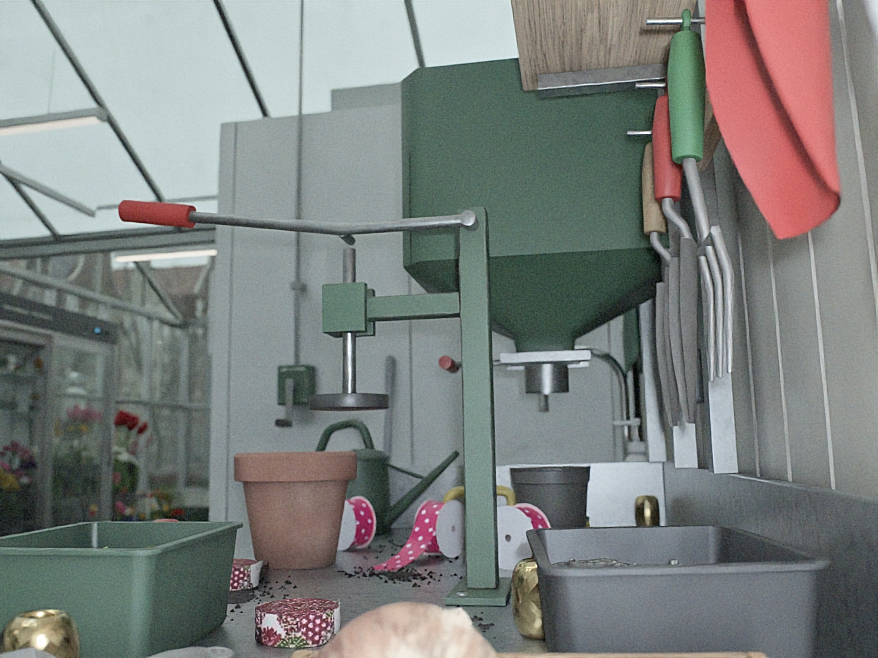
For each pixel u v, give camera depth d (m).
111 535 0.689
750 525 0.700
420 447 2.207
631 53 0.850
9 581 0.504
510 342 2.207
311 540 0.968
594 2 0.749
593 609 0.396
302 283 2.301
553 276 1.072
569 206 1.042
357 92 2.873
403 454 2.213
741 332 0.853
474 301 0.814
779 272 0.691
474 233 0.825
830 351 0.563
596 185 1.039
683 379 0.665
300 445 2.272
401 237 2.315
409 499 1.321
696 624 0.392
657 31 0.804
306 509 0.965
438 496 1.437
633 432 2.109
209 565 0.610
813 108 0.290
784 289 0.678
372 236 2.332
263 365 2.331
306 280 2.348
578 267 1.055
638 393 2.193
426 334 2.255
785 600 0.389
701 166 0.827
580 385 2.153
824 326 0.574
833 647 0.475
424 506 1.071
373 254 2.322
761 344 0.768
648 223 0.771
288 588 0.833
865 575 0.418
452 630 0.299
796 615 0.388
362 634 0.295
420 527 1.041
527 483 1.141
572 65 0.877
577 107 1.061
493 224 1.057
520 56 0.855
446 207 1.073
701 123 0.555
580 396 2.149
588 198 1.039
